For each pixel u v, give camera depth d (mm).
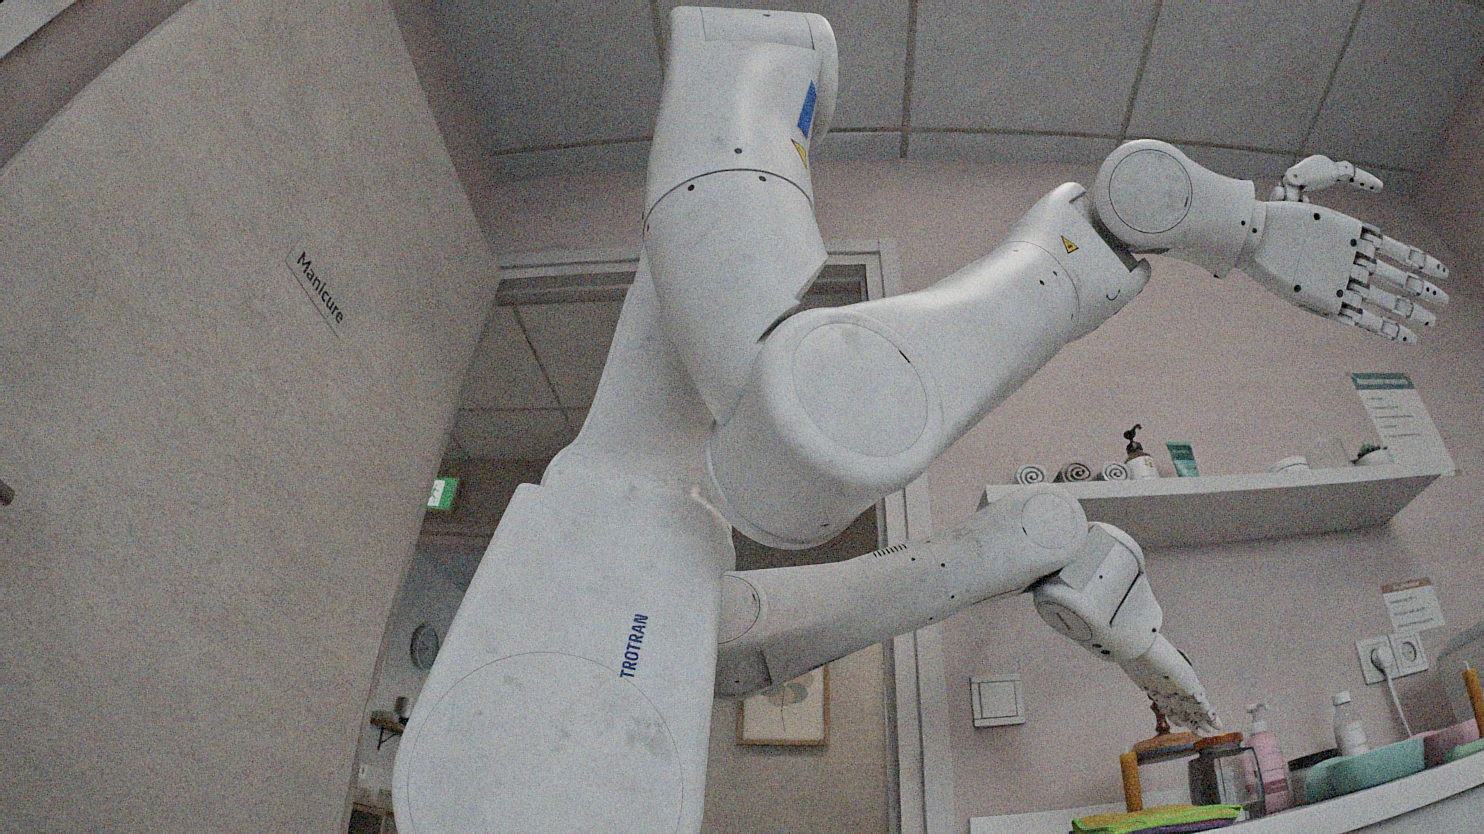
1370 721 883
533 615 340
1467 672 565
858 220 1707
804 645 560
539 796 286
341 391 1019
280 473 864
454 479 3075
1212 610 1049
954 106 1718
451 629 329
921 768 946
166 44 595
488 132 1791
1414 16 1290
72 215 502
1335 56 1444
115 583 557
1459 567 1018
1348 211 1705
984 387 332
